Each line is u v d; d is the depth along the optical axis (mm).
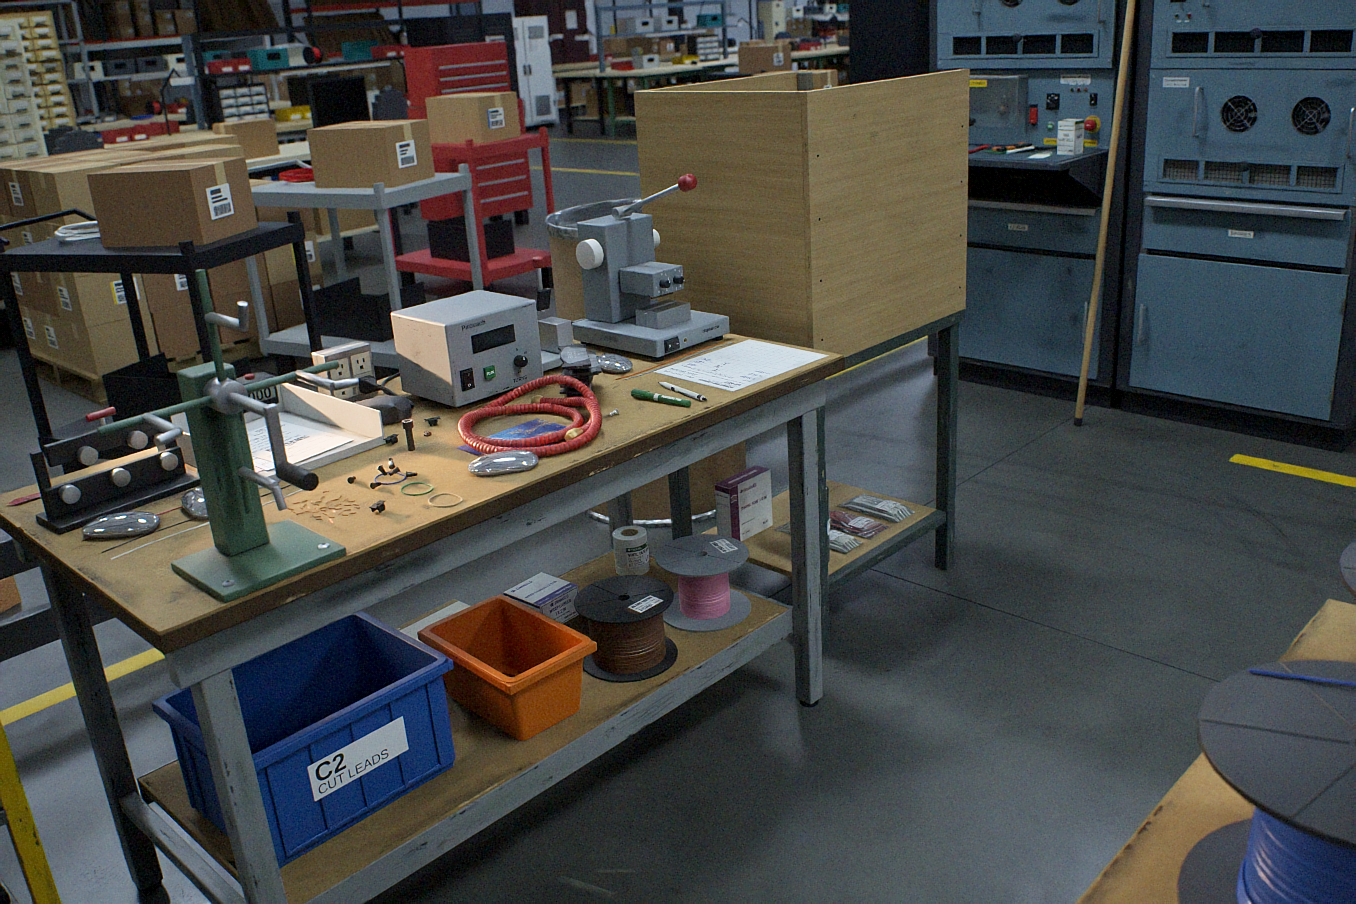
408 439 1963
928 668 2724
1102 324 4185
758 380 2220
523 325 2211
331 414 2106
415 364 2191
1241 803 1274
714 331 2471
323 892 1782
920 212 2712
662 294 2430
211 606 1478
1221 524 3335
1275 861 1049
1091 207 4067
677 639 2445
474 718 2212
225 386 1486
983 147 4131
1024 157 3894
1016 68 4308
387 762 1949
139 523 1701
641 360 2399
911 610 2986
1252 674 1154
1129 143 3951
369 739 1903
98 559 1634
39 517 1766
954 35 4212
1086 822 2184
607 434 1992
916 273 2751
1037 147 4043
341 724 1850
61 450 1746
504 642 2361
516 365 2211
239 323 1403
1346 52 3380
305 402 2157
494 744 2129
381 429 2006
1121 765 2337
